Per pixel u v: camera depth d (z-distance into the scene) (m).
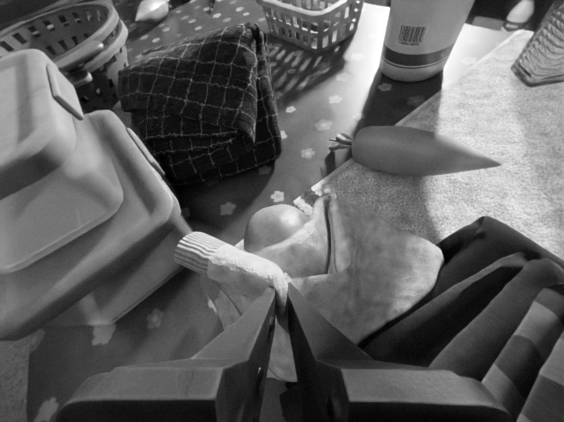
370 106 0.286
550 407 0.110
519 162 0.209
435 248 0.165
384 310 0.150
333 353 0.066
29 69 0.160
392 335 0.141
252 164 0.255
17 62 0.179
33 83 0.147
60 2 0.439
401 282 0.159
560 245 0.171
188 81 0.240
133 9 0.647
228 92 0.227
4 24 0.429
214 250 0.130
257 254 0.147
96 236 0.163
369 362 0.058
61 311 0.147
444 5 0.228
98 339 0.200
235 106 0.222
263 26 0.454
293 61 0.370
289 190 0.244
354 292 0.165
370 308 0.156
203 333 0.187
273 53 0.394
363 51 0.349
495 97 0.252
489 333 0.132
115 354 0.191
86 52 0.277
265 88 0.240
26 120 0.131
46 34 0.397
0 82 0.165
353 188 0.226
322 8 0.410
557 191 0.190
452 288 0.149
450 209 0.198
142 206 0.170
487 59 0.284
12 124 0.131
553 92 0.241
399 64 0.282
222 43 0.232
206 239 0.139
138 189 0.180
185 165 0.250
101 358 0.192
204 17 0.531
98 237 0.163
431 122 0.251
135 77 0.257
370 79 0.313
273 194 0.245
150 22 0.536
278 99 0.326
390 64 0.291
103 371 0.186
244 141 0.240
